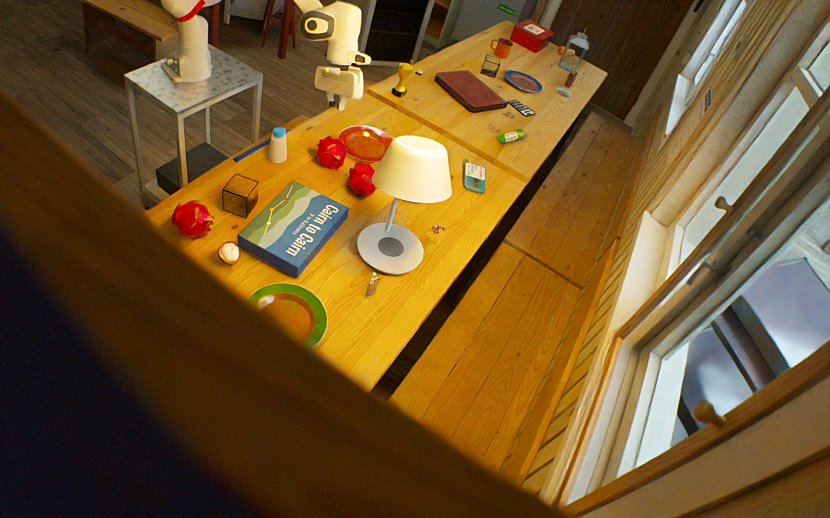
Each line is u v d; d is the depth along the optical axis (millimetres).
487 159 1850
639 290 1202
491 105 2050
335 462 111
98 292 119
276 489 102
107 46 2925
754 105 1111
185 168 1729
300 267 1190
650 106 3773
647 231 1394
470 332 1635
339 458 112
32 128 151
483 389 1500
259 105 1918
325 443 113
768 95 1077
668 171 1549
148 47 2646
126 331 115
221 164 1831
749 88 1094
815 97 790
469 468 119
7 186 131
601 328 1249
